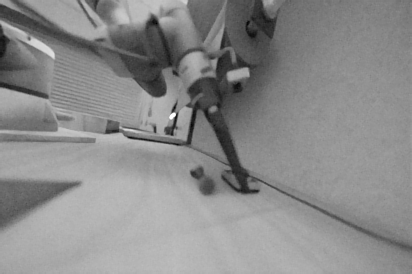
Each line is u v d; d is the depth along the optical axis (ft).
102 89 7.361
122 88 7.841
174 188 0.456
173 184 0.490
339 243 0.324
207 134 2.382
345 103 0.658
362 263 0.270
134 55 0.501
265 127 1.122
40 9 5.273
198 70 0.536
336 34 0.743
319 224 0.402
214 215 0.339
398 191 0.479
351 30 0.683
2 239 0.180
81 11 5.877
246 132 1.350
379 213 0.510
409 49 0.507
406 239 0.416
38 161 0.458
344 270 0.243
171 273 0.179
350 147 0.615
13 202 0.240
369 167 0.552
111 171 0.498
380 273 0.253
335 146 0.667
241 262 0.217
